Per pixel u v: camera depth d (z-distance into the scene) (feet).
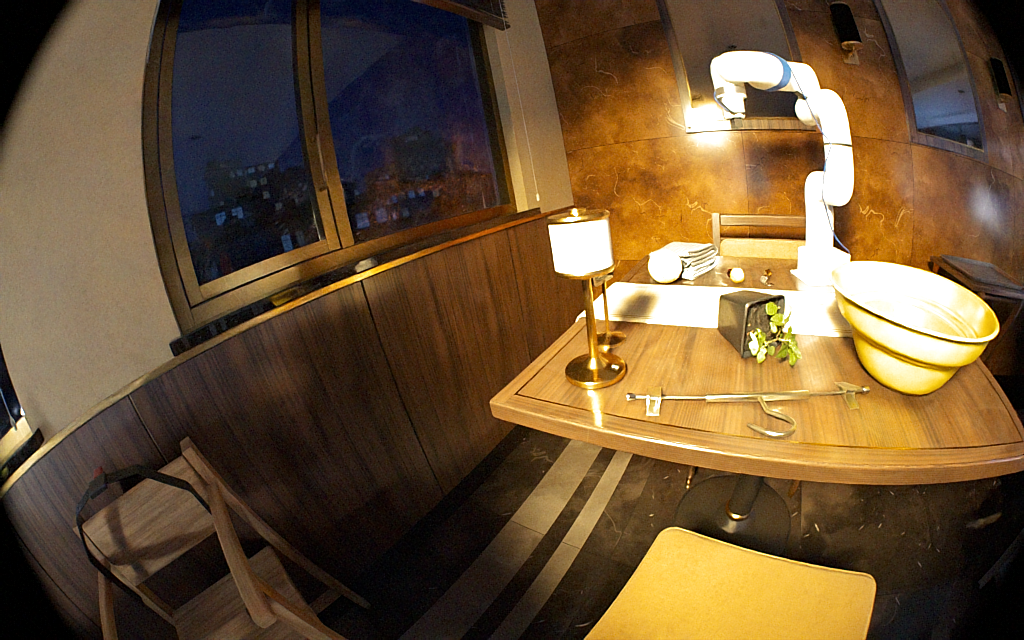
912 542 1.188
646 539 2.875
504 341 4.321
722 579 1.155
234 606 1.014
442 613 2.386
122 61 0.576
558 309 5.426
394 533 2.938
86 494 0.412
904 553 1.169
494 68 3.965
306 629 0.811
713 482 3.241
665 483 3.515
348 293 2.553
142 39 0.635
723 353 1.579
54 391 0.529
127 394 1.070
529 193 4.642
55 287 0.570
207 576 1.279
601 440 1.302
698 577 1.218
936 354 0.552
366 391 2.733
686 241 4.919
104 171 0.797
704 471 3.501
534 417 1.472
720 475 3.327
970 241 1.680
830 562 1.720
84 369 0.795
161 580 0.900
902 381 0.773
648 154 4.699
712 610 1.012
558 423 1.401
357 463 2.638
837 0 1.720
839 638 0.506
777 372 1.307
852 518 1.991
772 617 0.831
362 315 2.676
